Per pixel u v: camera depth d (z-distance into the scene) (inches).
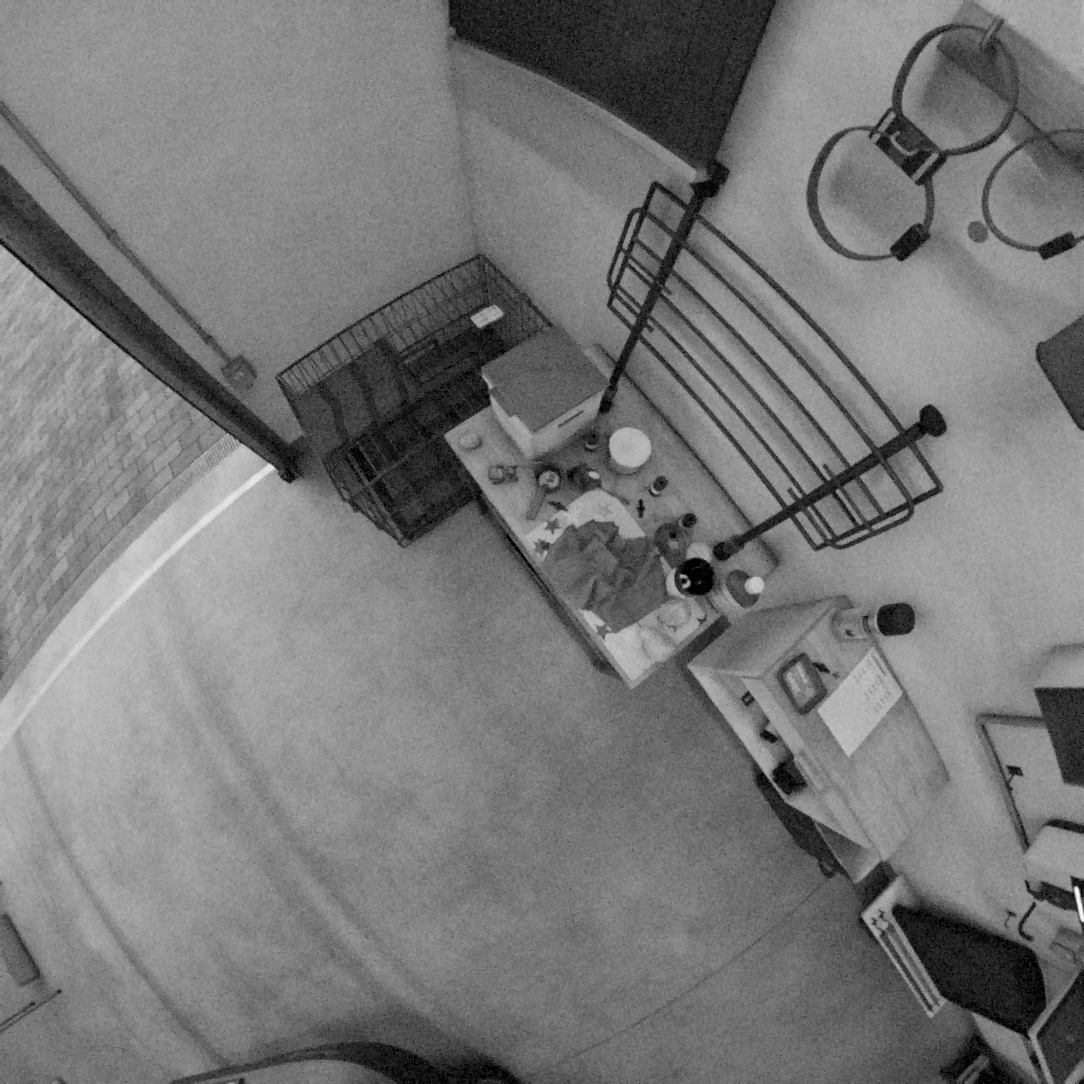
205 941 50.30
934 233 12.90
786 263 21.31
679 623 38.26
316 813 57.93
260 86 20.34
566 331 50.17
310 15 16.93
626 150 24.10
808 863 58.96
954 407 17.52
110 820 53.37
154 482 67.03
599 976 54.22
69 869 49.02
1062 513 14.01
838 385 23.92
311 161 30.18
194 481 67.42
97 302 23.97
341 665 62.83
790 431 30.32
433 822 58.85
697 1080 48.39
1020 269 10.34
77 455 67.41
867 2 6.96
